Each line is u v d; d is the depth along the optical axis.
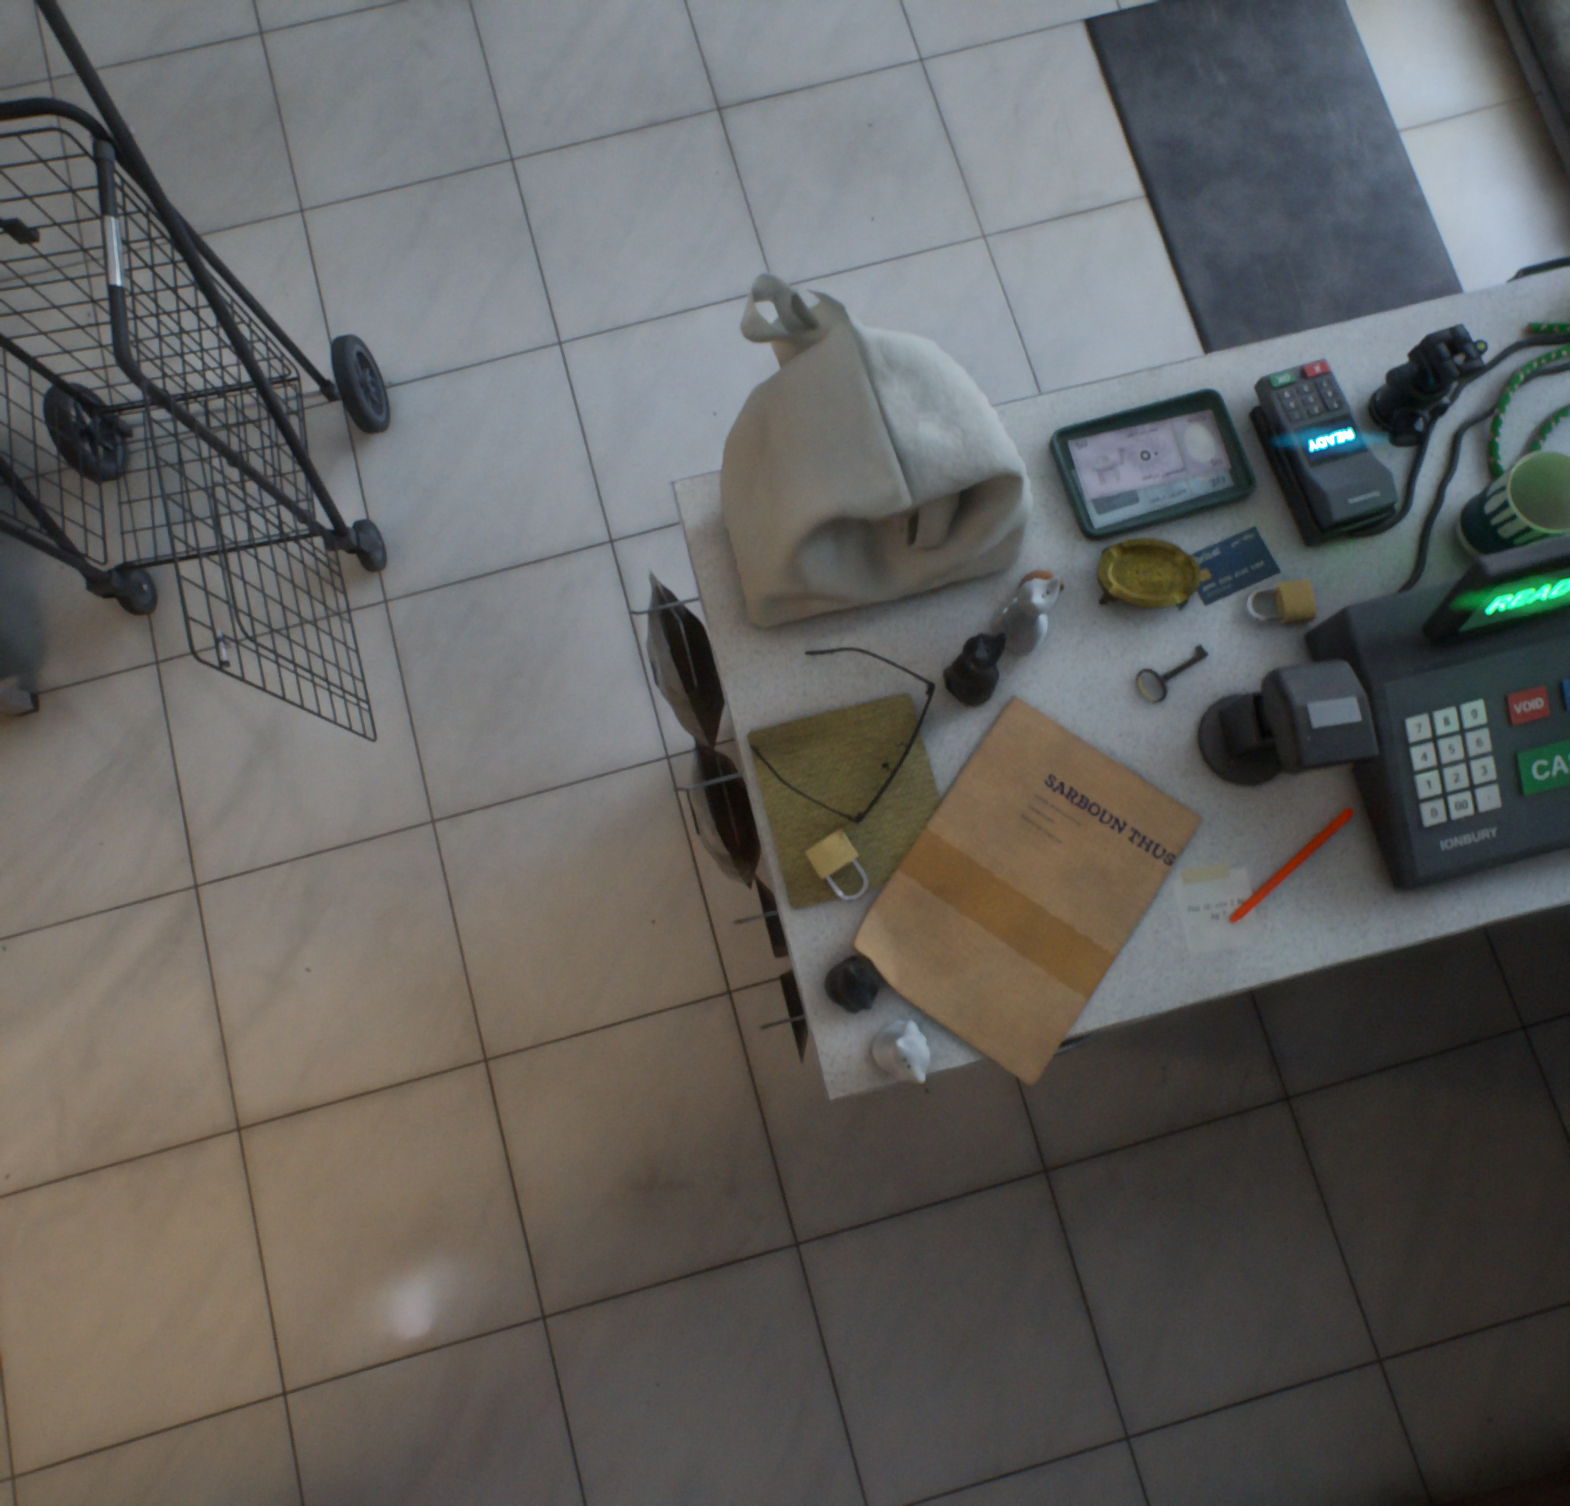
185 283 2.039
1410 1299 1.693
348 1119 1.752
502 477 1.962
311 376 1.832
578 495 1.954
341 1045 1.774
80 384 1.865
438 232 2.057
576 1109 1.754
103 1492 1.651
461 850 1.834
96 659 1.901
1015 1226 1.717
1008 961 0.907
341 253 2.050
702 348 2.008
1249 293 2.019
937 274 2.035
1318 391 0.968
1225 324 2.007
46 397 1.672
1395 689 0.870
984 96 2.109
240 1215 1.725
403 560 1.933
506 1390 1.674
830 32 2.138
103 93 1.270
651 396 1.990
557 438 1.976
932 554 0.842
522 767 1.861
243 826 1.843
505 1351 1.685
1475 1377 1.672
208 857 1.834
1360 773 0.916
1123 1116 1.748
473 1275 1.706
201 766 1.863
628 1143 1.743
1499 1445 1.654
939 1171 1.733
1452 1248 1.707
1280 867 0.925
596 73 2.122
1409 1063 1.761
